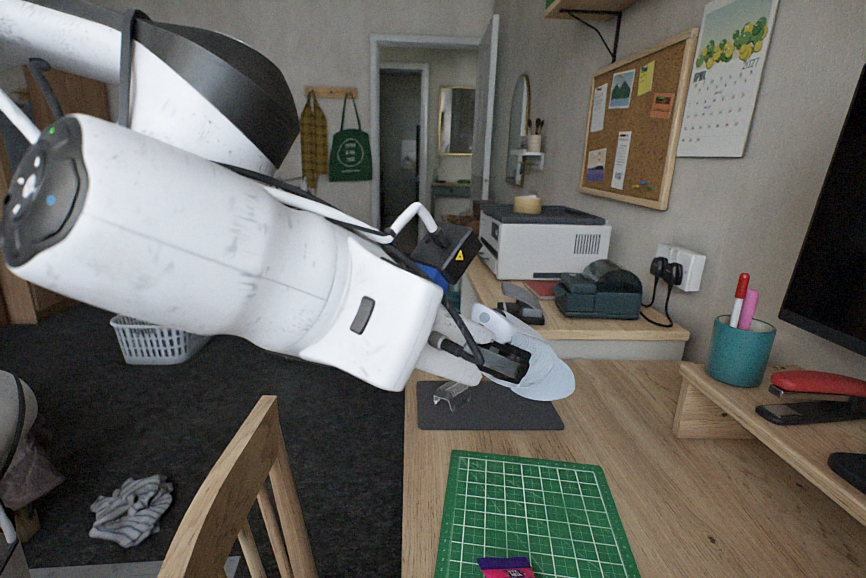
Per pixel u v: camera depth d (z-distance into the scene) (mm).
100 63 275
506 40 3166
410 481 615
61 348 2691
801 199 764
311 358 259
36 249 174
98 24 265
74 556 1335
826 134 719
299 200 280
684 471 649
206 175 206
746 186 889
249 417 510
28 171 191
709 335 992
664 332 1012
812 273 564
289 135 304
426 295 238
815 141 739
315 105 3725
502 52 3300
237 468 442
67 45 267
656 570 492
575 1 1344
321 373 2468
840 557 514
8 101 235
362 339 245
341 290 252
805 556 514
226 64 258
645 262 1265
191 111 258
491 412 779
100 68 280
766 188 839
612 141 1455
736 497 602
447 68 4834
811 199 745
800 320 576
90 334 2901
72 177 172
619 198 1388
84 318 3166
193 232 194
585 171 1676
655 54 1205
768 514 574
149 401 2155
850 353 676
